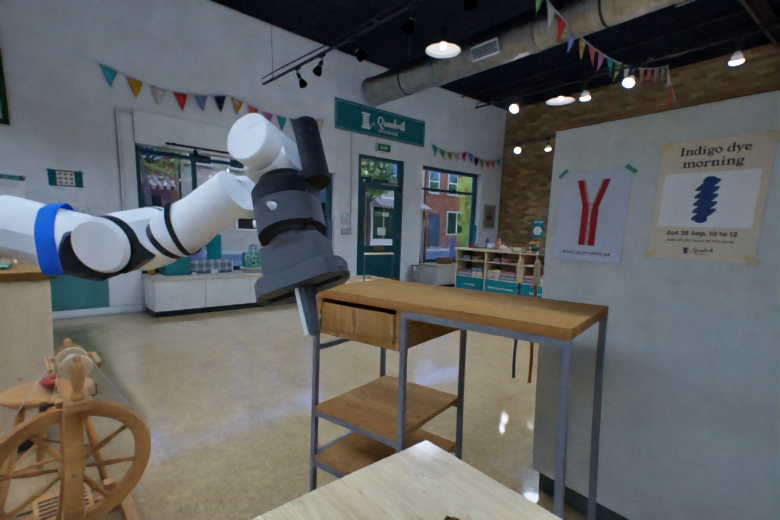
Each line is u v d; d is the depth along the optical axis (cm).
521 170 1033.6
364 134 787.4
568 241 191.4
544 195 992.2
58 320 527.3
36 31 497.9
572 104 938.0
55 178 517.2
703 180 155.6
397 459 72.0
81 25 520.8
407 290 180.2
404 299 157.0
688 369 161.8
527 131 1018.3
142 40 558.2
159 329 492.9
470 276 791.4
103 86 537.4
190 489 204.5
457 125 949.0
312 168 55.2
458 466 70.7
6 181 492.8
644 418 173.6
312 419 184.8
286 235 52.5
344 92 752.1
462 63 561.7
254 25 643.5
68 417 146.7
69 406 133.5
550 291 199.2
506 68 795.9
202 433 255.8
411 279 885.0
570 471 197.8
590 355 187.3
